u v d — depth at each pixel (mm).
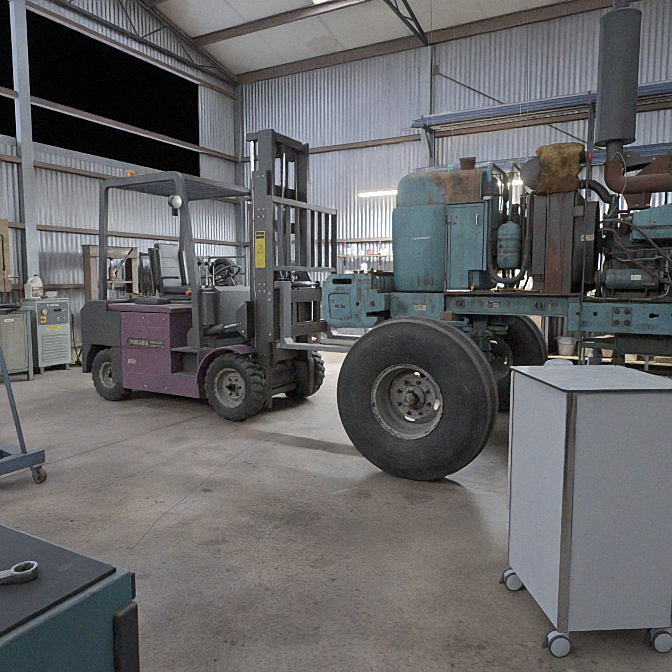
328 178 9942
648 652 1790
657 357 7082
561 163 3502
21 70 6944
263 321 4663
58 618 391
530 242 3652
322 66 9748
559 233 3543
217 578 2231
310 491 3140
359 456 3756
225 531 2645
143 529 2666
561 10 7901
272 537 2584
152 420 4705
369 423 3357
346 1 8228
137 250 8801
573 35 7867
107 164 8232
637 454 1715
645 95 7120
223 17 8979
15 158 6929
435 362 3114
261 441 4101
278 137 4665
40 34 7246
